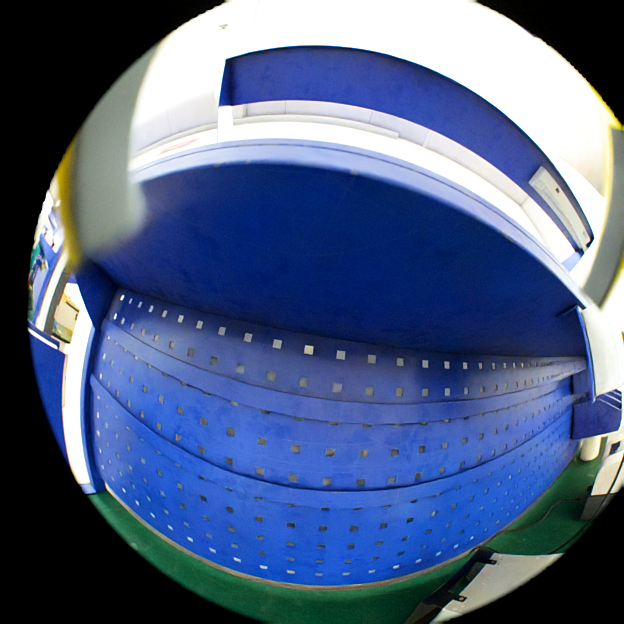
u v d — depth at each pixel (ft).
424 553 0.290
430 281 0.334
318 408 0.576
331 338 0.719
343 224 0.242
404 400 0.665
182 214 0.208
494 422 0.670
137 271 0.373
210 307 0.582
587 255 1.610
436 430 0.625
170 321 0.579
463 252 0.254
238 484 0.375
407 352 0.756
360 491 0.472
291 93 0.880
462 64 0.957
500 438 0.631
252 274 0.369
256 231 0.258
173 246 0.279
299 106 2.435
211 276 0.386
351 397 0.636
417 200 0.193
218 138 1.002
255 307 0.529
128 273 0.387
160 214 0.195
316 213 0.227
